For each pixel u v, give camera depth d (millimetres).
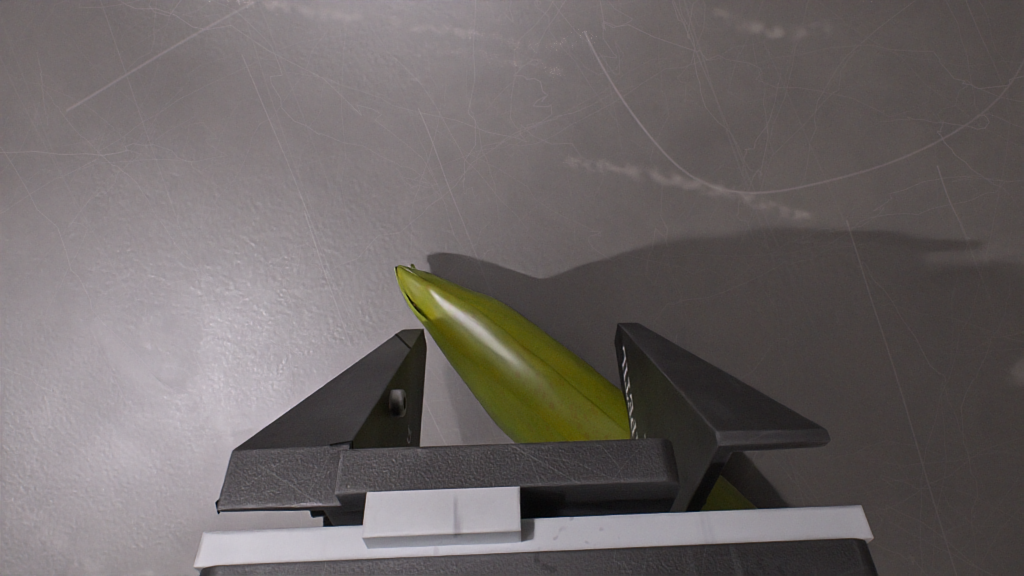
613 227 214
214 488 232
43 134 227
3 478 238
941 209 205
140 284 228
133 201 226
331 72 217
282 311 225
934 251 207
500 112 214
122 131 225
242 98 220
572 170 214
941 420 210
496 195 216
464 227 218
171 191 225
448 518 93
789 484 215
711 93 208
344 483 96
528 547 96
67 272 230
